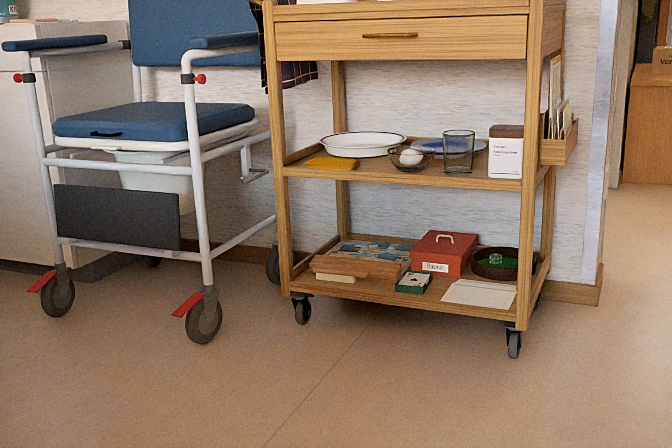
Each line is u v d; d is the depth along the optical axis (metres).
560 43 1.695
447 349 1.706
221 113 1.844
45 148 1.872
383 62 1.962
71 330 1.891
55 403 1.535
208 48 1.582
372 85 1.995
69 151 2.079
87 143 1.781
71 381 1.625
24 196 2.134
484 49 1.425
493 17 1.400
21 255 2.217
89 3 2.308
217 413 1.472
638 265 2.191
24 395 1.573
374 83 1.991
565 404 1.456
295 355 1.706
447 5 1.429
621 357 1.636
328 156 1.846
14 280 2.270
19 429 1.443
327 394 1.528
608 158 2.001
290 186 2.203
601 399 1.469
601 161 1.804
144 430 1.422
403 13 1.471
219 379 1.608
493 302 1.644
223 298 2.063
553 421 1.399
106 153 2.224
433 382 1.560
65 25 2.022
